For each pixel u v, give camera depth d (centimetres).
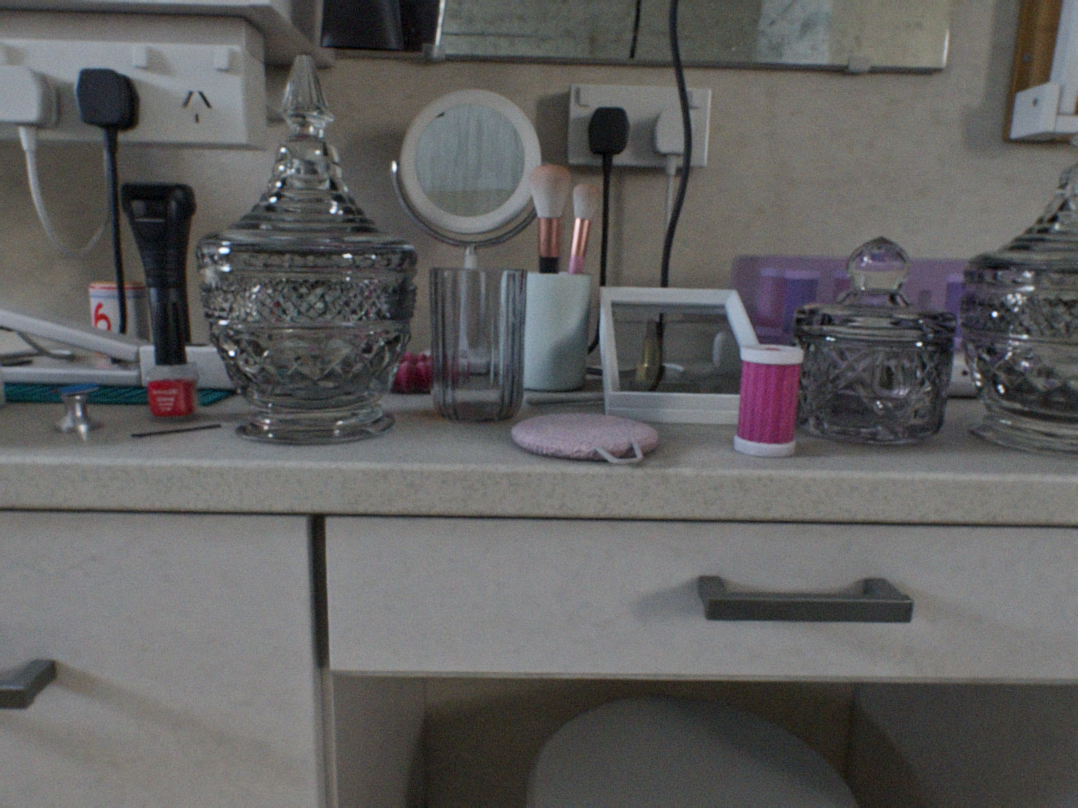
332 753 47.3
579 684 91.9
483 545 42.6
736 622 43.8
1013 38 77.9
